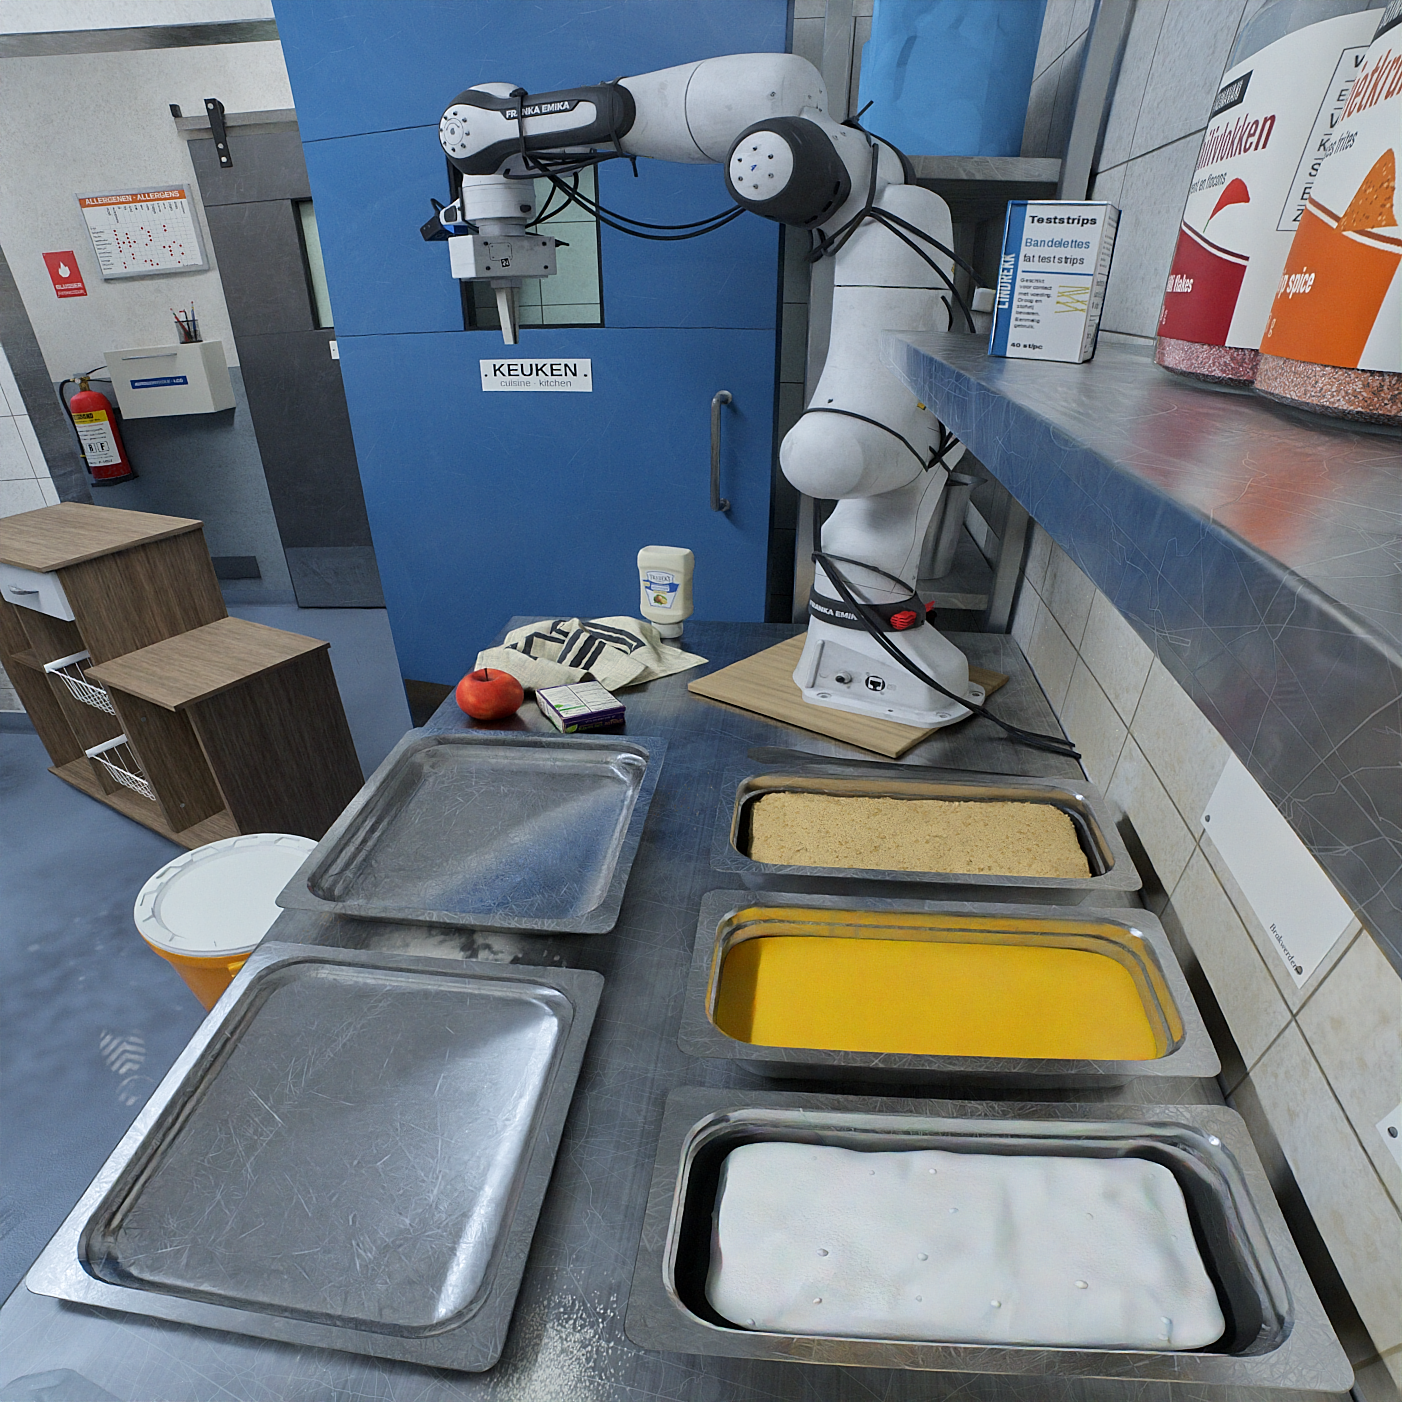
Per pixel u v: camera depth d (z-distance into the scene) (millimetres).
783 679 1102
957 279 1561
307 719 1938
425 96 1392
